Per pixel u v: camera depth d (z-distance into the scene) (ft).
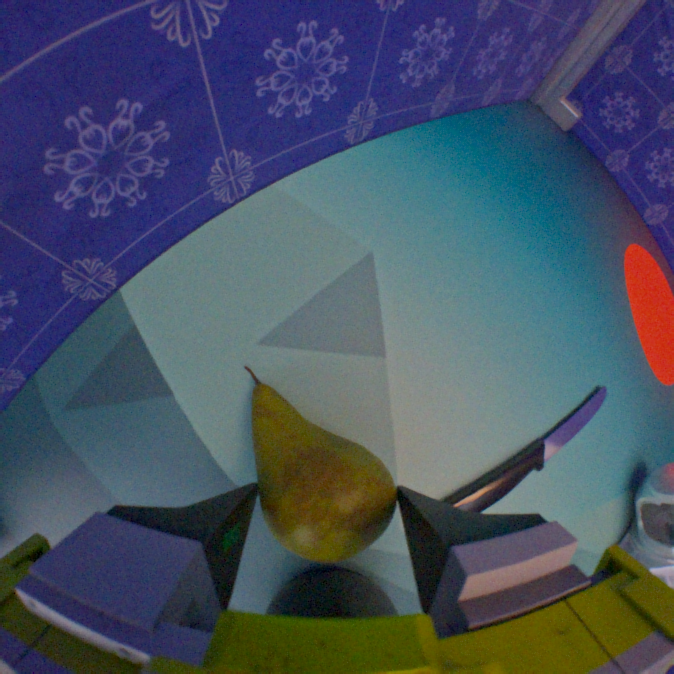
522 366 0.561
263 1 0.193
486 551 0.167
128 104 0.221
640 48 0.378
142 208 0.389
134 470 0.429
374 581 0.431
